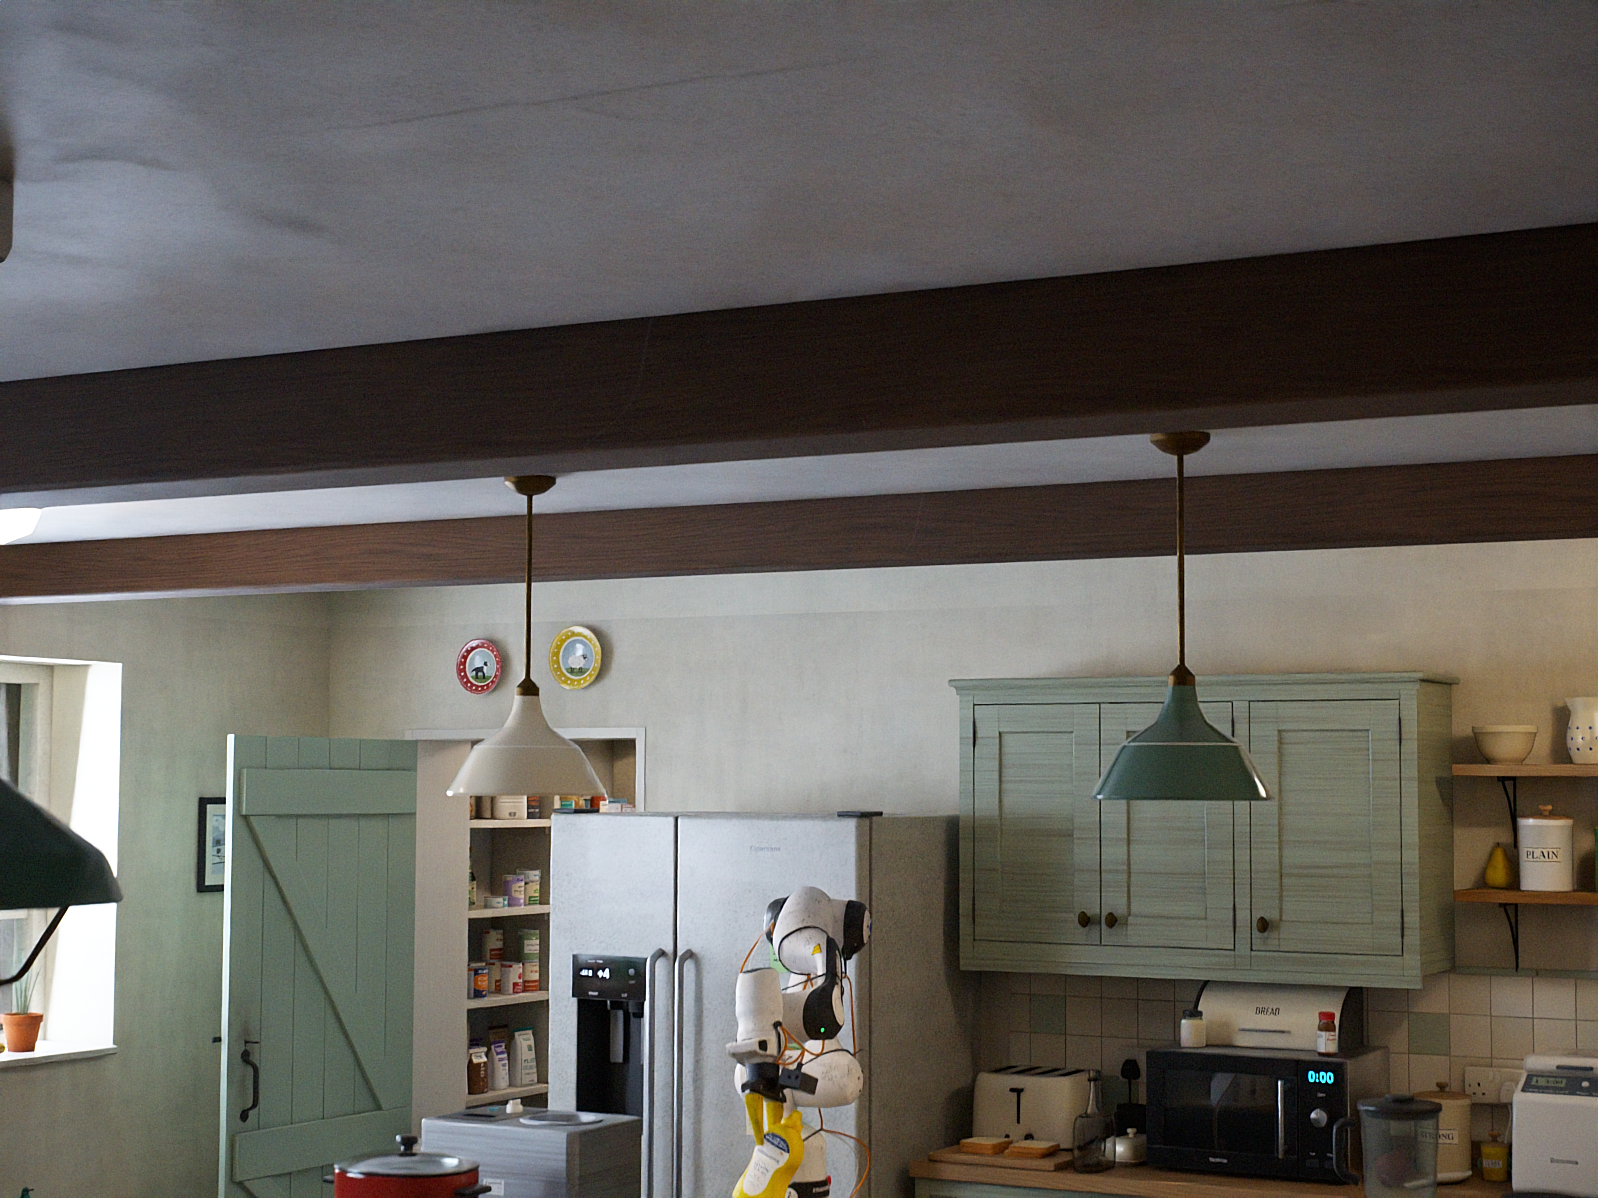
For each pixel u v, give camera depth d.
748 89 2.208
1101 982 6.637
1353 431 4.298
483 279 3.039
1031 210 2.663
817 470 4.874
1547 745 6.131
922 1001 6.406
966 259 2.909
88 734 7.201
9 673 7.131
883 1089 6.199
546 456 3.365
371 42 2.072
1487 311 2.752
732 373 3.212
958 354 3.059
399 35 2.052
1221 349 2.897
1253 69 2.138
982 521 5.143
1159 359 2.933
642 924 6.409
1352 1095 5.875
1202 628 6.576
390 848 7.615
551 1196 5.064
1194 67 2.133
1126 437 4.381
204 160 2.471
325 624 7.952
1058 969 6.353
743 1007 4.660
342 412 3.514
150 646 7.261
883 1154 6.189
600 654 7.437
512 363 3.379
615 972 6.436
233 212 2.692
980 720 6.500
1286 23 2.005
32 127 2.350
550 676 7.555
